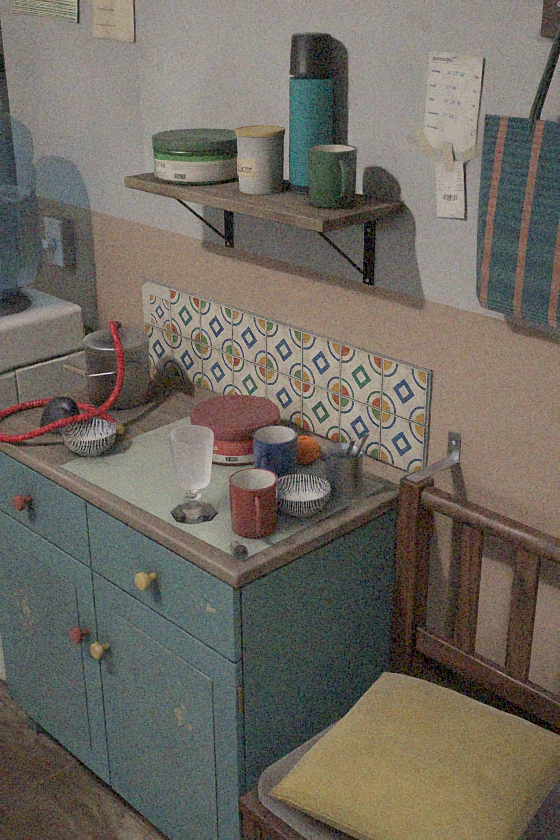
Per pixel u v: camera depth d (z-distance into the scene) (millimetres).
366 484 1926
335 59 1818
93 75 2335
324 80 1783
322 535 1768
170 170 1935
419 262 1810
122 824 2240
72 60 2376
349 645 1940
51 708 2307
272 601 1745
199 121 2121
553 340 1658
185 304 2311
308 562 1783
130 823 2241
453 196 1713
